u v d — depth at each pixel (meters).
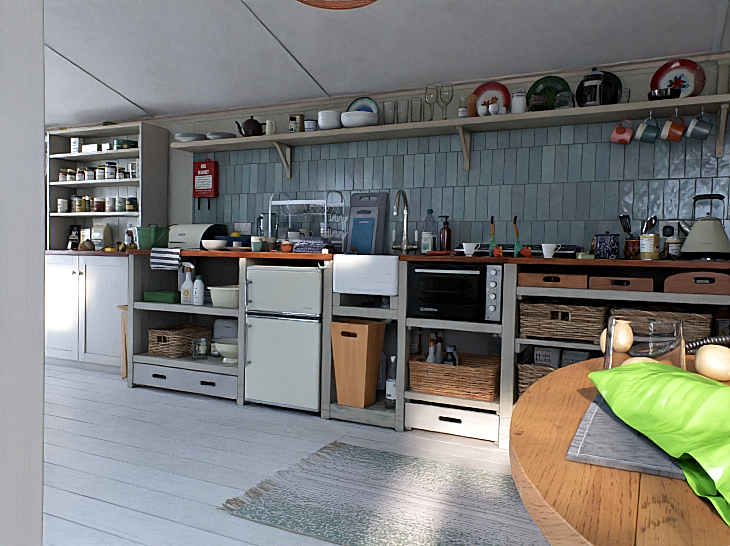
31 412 0.754
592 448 0.465
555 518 0.359
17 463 0.741
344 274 3.093
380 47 3.161
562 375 0.778
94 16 3.277
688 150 2.901
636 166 3.004
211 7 3.040
